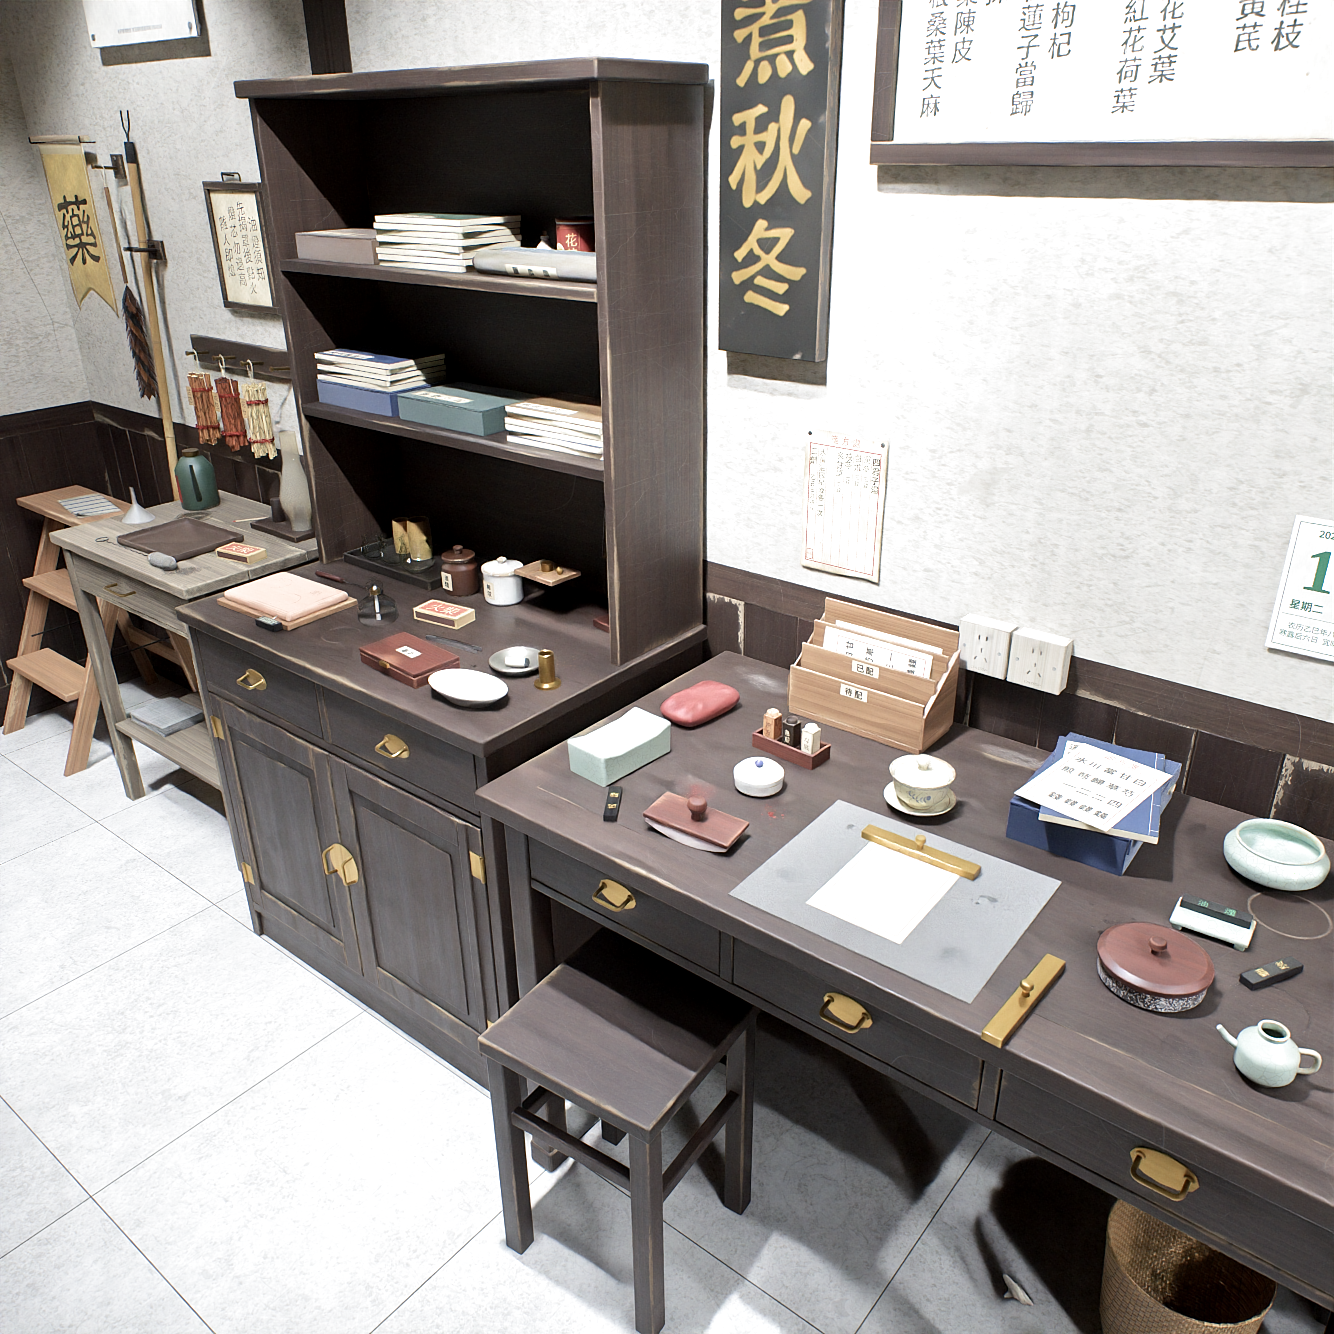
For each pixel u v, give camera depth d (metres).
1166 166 1.410
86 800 3.204
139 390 3.184
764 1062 2.269
